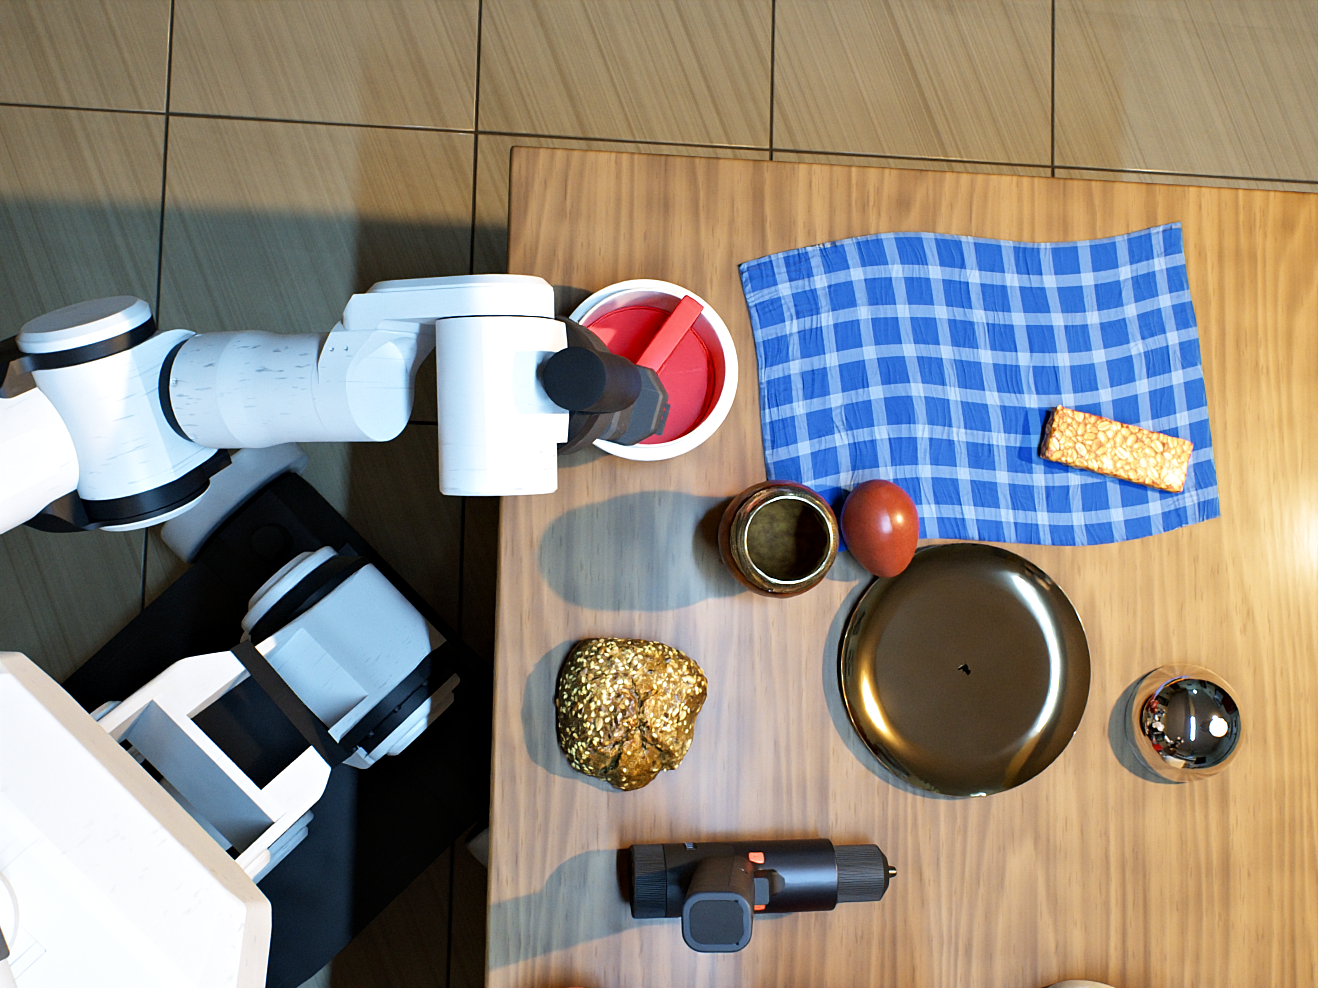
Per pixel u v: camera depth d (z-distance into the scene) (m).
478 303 0.784
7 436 0.836
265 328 1.947
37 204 1.924
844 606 1.154
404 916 1.913
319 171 1.970
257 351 0.859
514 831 1.112
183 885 0.742
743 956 1.125
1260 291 1.214
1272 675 1.191
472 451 0.790
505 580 1.125
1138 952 1.162
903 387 1.165
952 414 1.172
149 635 1.738
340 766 1.752
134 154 1.943
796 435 1.158
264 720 1.253
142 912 0.719
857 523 1.105
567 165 1.154
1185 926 1.168
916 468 1.167
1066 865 1.160
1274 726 1.188
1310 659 1.196
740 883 0.975
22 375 0.852
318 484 1.940
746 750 1.137
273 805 1.149
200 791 1.188
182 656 1.740
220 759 1.145
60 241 1.924
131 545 1.907
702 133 2.036
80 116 1.938
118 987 0.703
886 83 2.072
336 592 1.332
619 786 1.111
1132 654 1.179
